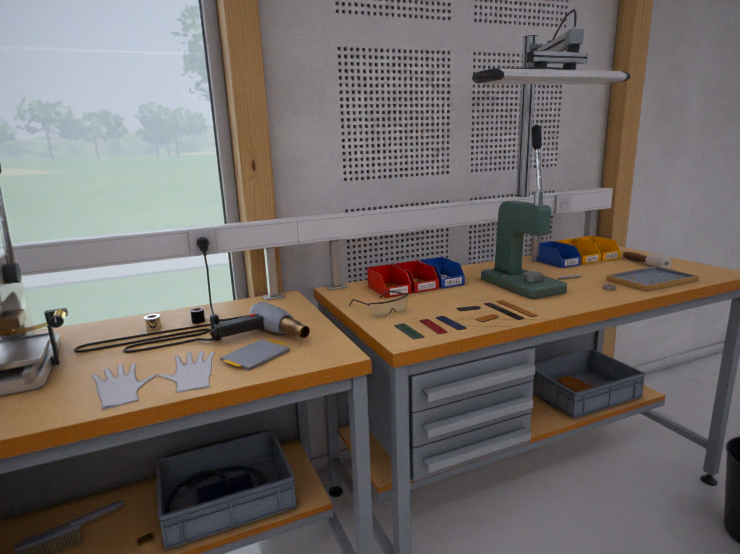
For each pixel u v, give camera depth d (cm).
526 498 203.8
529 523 190.8
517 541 182.6
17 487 160.3
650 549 177.4
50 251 145.8
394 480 142.0
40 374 116.4
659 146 262.8
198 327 151.7
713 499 200.2
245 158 171.5
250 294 191.6
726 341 193.6
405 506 143.3
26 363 113.7
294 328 135.4
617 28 232.5
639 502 199.7
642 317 166.1
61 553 146.3
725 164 287.2
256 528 152.8
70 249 147.8
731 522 179.9
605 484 210.4
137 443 172.3
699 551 176.0
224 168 183.3
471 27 203.9
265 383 115.6
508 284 175.9
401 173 206.9
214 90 175.8
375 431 165.1
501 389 147.9
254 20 162.4
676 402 271.2
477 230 229.1
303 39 178.9
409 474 141.1
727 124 279.7
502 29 209.7
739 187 297.2
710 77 265.6
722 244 303.7
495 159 223.8
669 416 258.3
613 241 216.3
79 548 147.8
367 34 187.6
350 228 181.9
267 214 179.1
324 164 192.9
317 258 200.9
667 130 262.3
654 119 256.7
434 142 209.6
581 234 255.6
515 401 149.0
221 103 177.7
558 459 227.3
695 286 173.8
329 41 182.7
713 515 192.0
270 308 143.7
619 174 243.2
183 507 161.0
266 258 173.2
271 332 145.6
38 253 144.8
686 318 307.0
